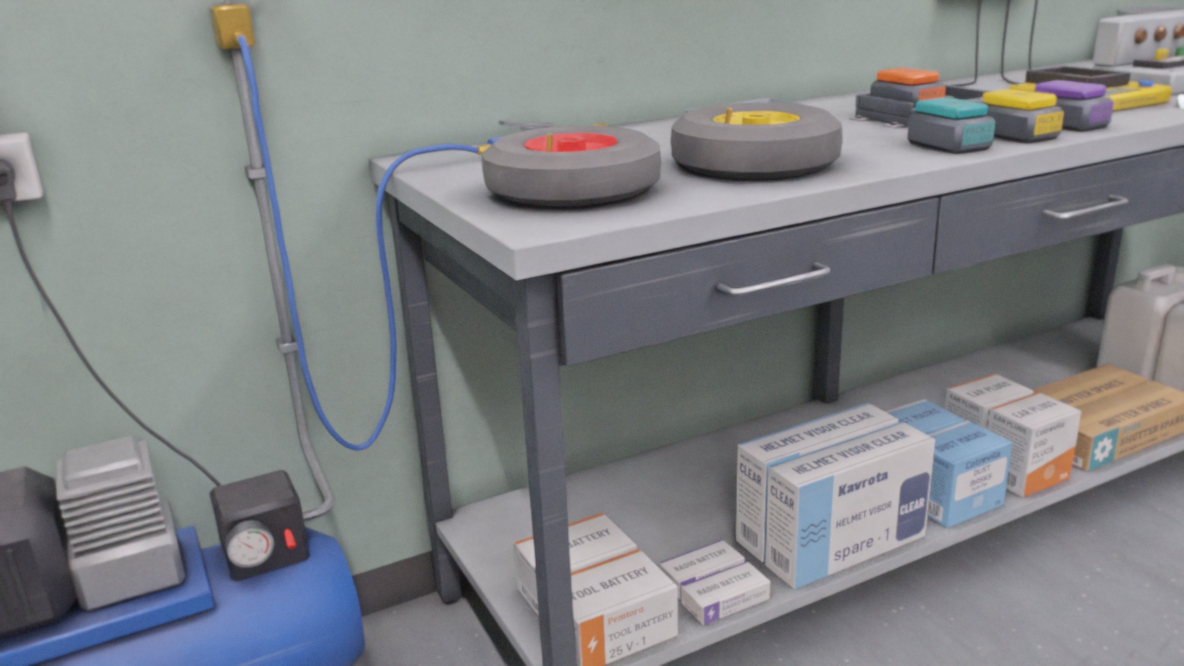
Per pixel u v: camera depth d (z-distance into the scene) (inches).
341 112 62.86
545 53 68.11
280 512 57.86
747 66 76.33
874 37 81.31
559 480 50.93
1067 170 61.32
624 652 58.86
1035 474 73.27
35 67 54.25
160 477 64.95
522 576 64.08
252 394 66.08
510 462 77.82
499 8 65.54
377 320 68.61
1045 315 104.24
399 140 65.23
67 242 57.81
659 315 49.71
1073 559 78.98
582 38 69.05
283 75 60.49
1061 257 102.35
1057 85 64.47
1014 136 61.08
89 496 52.71
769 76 77.61
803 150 53.31
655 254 48.69
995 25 87.32
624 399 81.18
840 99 78.89
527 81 68.15
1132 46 77.65
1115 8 93.98
